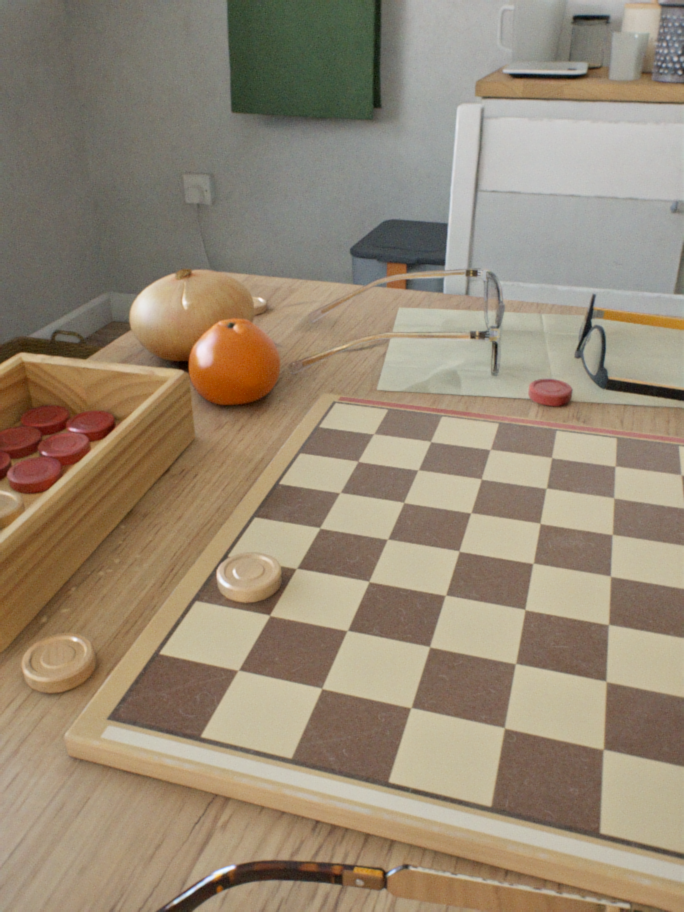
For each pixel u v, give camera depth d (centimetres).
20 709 32.7
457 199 98.2
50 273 250.4
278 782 28.3
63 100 244.3
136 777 29.9
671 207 174.9
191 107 241.2
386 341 65.6
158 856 27.2
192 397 57.0
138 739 29.9
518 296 100.7
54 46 237.2
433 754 29.3
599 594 36.8
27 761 30.5
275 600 36.6
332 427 50.7
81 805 28.9
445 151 224.8
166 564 40.7
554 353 63.1
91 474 40.4
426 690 31.9
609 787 28.0
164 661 33.4
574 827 26.7
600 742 29.7
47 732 31.7
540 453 47.7
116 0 233.6
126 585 39.3
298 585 37.5
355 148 231.9
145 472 45.9
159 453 47.3
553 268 188.7
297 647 34.0
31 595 36.8
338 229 244.4
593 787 28.0
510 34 207.1
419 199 233.0
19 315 240.1
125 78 243.3
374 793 27.9
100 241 271.5
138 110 246.6
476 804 27.5
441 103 219.5
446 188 229.3
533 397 55.7
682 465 46.4
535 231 186.2
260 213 249.7
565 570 38.3
